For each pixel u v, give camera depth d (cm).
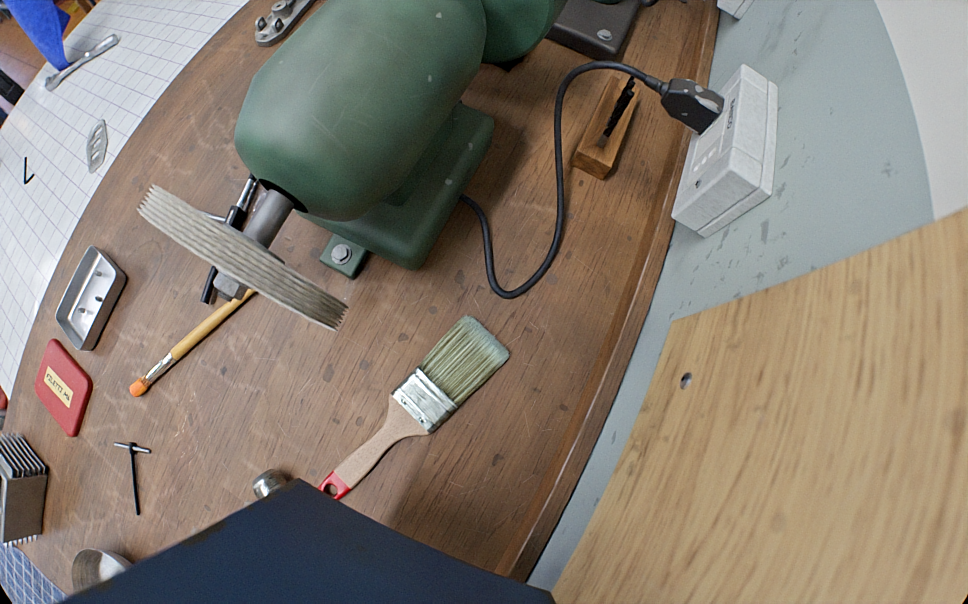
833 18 16.2
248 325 34.5
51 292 32.7
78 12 158.5
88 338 30.5
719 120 24.6
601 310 37.4
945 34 7.0
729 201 22.9
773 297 13.1
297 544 12.2
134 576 5.8
